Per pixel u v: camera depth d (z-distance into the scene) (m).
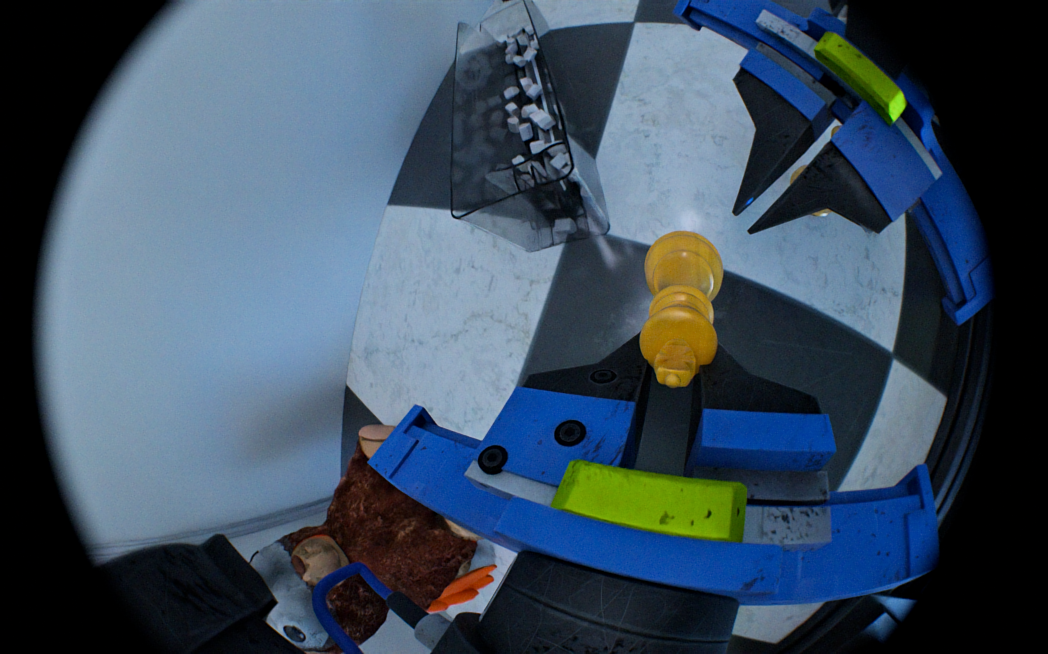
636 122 0.196
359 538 0.202
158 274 0.139
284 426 0.344
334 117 0.250
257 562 0.131
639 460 0.198
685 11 0.059
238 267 0.231
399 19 0.220
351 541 0.198
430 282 0.318
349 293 0.386
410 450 0.092
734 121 0.149
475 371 0.282
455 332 0.296
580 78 0.221
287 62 0.156
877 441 0.085
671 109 0.178
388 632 0.246
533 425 0.074
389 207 0.375
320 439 0.411
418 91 0.320
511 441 0.072
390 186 0.370
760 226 0.091
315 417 0.394
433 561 0.196
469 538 0.213
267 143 0.198
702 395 0.065
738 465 0.050
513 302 0.260
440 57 0.309
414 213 0.341
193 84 0.079
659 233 0.194
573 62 0.224
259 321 0.277
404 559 0.192
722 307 0.170
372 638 0.224
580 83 0.222
